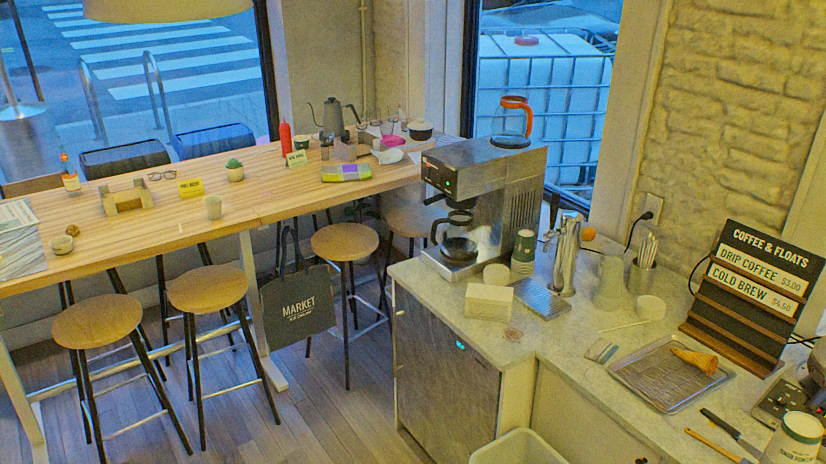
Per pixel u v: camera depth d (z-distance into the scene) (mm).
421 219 3126
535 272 2383
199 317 3653
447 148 2236
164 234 2371
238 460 2730
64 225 2441
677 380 1850
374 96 4023
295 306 2829
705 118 2125
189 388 3001
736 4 1925
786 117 1899
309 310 2889
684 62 2128
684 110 2179
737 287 1916
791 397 1675
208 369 3254
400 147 3157
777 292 1825
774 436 1398
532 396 2099
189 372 2943
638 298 2160
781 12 1830
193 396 3080
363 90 3943
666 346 1988
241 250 2932
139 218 2489
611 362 1926
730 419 1715
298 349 3391
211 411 2990
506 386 1982
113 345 3433
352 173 2838
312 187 2740
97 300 2522
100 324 2381
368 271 4084
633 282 2231
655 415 1730
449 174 2102
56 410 3007
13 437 2855
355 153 2993
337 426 2900
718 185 2150
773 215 2009
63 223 2456
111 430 2888
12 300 3296
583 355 1956
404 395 2679
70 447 2801
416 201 3954
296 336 2910
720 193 2153
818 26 1754
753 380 1851
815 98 1813
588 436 1904
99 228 2417
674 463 1607
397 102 3819
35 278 2110
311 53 3656
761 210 2040
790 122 1897
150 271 3664
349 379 3092
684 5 2075
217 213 2466
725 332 1954
